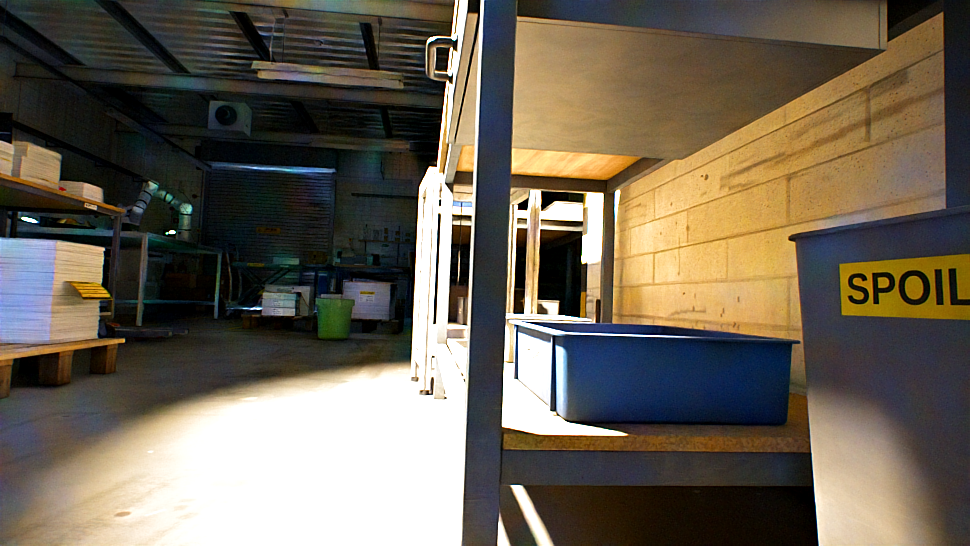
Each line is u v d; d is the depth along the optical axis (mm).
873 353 453
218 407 1719
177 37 7530
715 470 635
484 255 617
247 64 8335
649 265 1880
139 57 8231
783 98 909
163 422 1499
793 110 1167
